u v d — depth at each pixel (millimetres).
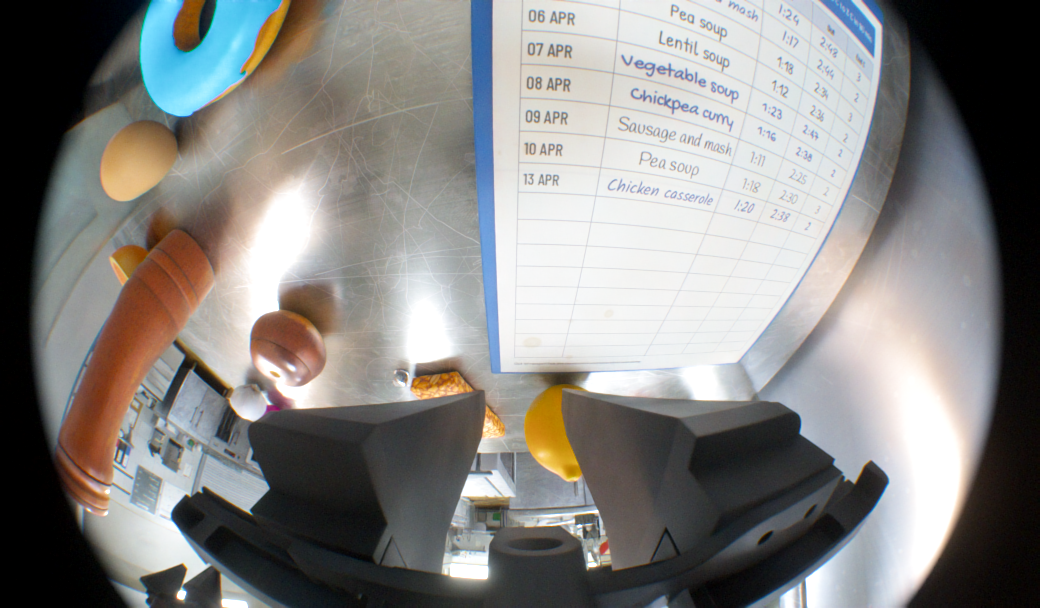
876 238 108
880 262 107
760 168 92
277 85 67
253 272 139
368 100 82
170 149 57
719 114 79
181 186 84
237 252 126
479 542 7529
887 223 91
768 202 103
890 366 97
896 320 92
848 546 80
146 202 78
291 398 278
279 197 106
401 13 59
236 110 68
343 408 50
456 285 153
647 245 128
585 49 69
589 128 90
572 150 97
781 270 134
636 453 52
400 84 79
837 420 157
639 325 170
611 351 189
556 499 1357
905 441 62
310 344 156
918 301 66
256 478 2990
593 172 103
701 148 91
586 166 101
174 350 1711
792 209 103
